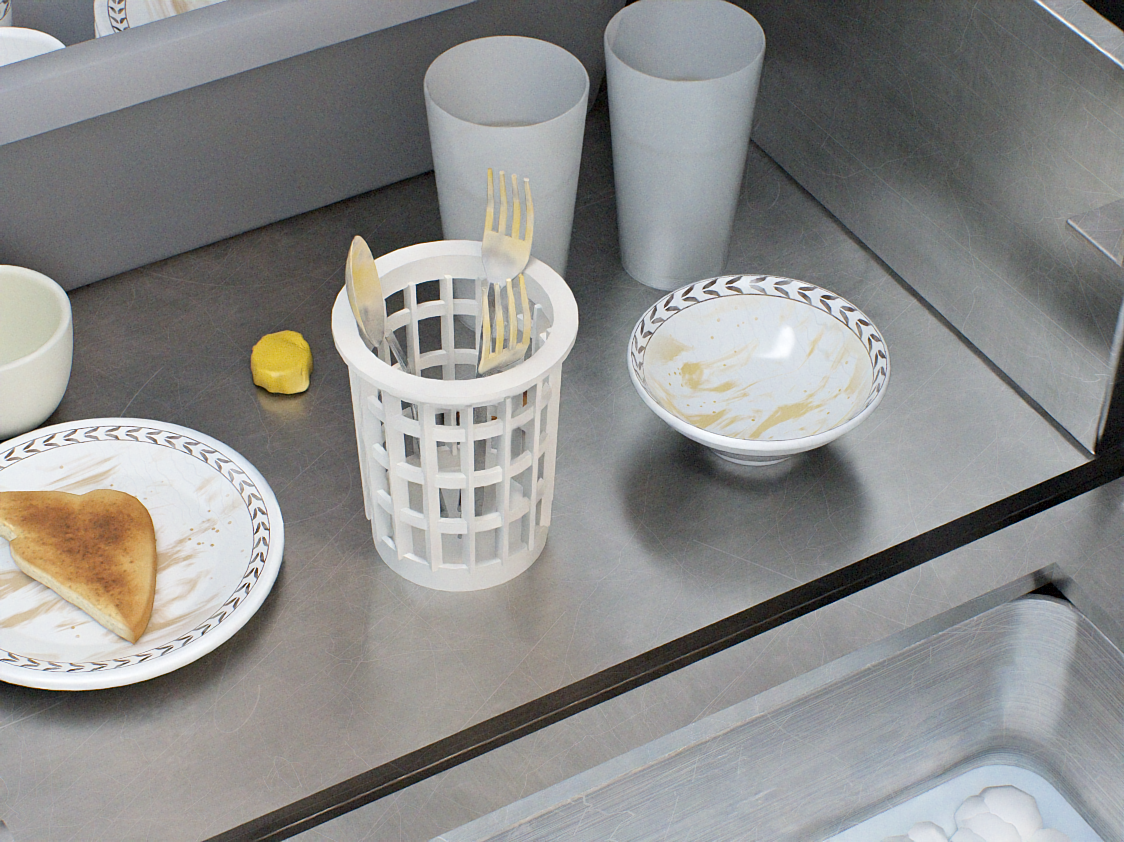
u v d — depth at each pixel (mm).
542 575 1197
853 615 1179
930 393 1298
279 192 1377
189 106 1293
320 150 1370
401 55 1348
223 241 1388
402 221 1403
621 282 1364
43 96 1204
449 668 1151
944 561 1206
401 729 1123
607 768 1114
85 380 1299
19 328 1282
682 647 1173
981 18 1218
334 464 1253
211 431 1271
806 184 1423
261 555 1179
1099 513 1232
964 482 1248
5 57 1380
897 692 1202
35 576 1168
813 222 1406
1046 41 1178
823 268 1375
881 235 1369
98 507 1196
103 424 1245
